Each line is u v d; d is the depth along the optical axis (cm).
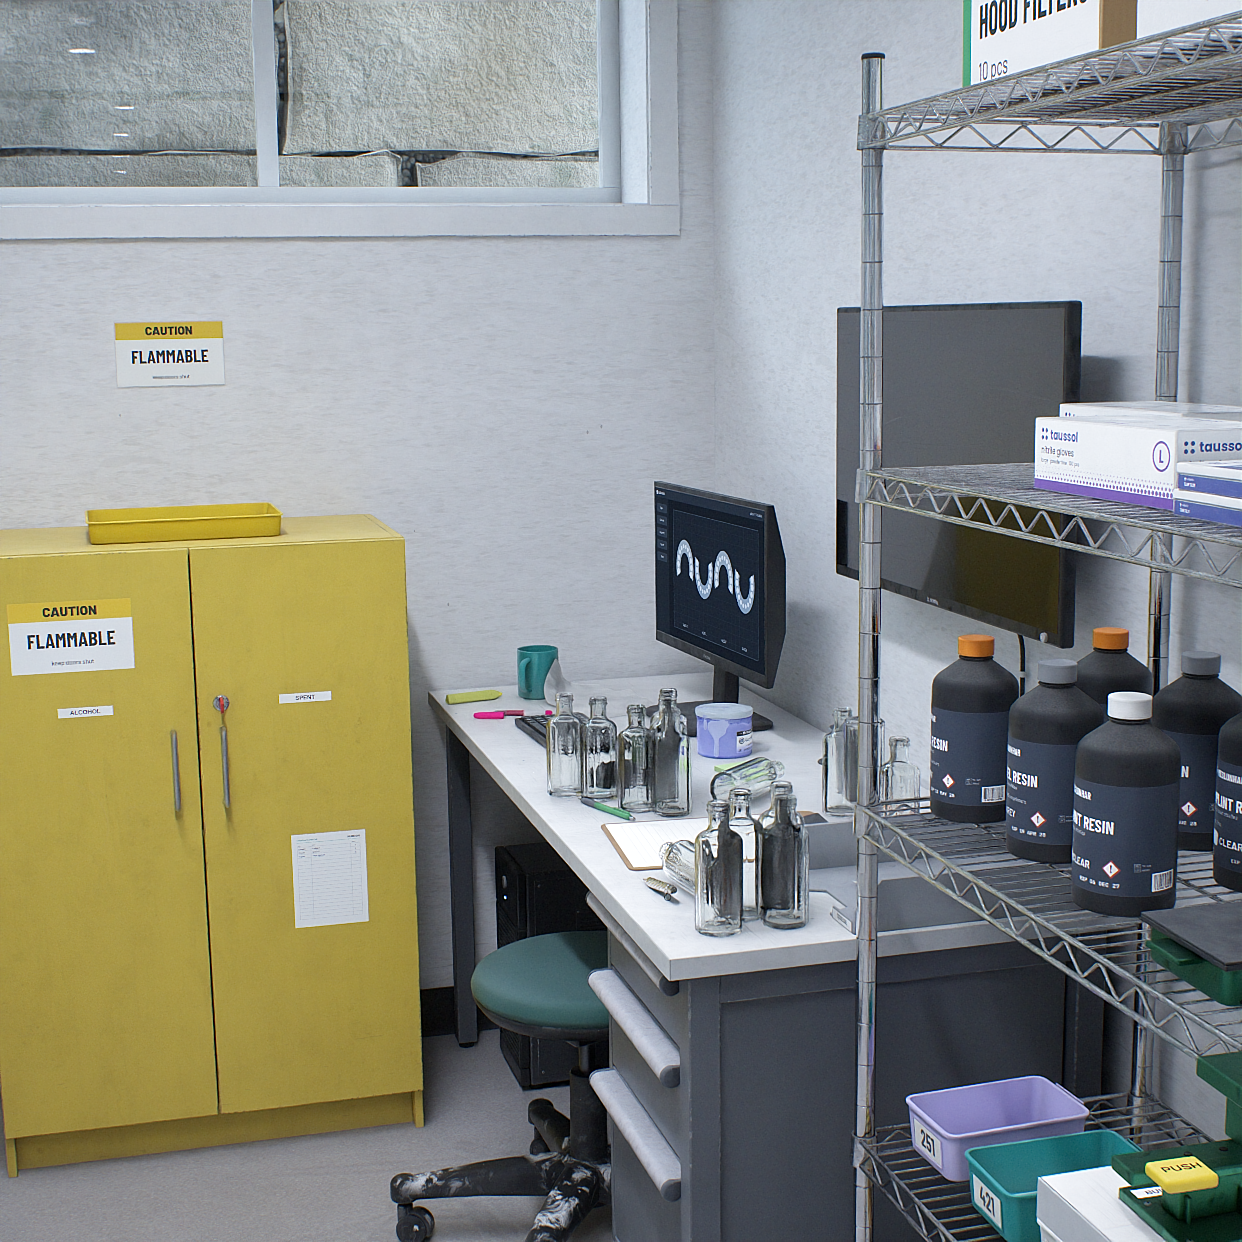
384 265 351.4
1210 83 164.5
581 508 369.1
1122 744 163.3
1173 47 136.6
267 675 312.0
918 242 275.8
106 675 304.8
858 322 277.6
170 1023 316.7
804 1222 222.5
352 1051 326.3
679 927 219.1
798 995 217.5
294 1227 297.1
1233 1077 115.3
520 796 282.3
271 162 361.1
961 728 195.0
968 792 195.8
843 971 217.0
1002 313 232.8
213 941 316.5
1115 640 199.0
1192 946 145.9
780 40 326.0
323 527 333.1
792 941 213.5
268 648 311.4
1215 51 148.0
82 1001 312.0
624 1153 250.5
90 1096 314.9
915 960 219.3
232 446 348.9
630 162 373.1
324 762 317.0
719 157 361.7
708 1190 216.1
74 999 311.6
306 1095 325.2
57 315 336.8
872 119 191.9
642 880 237.8
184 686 308.6
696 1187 215.6
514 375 361.4
